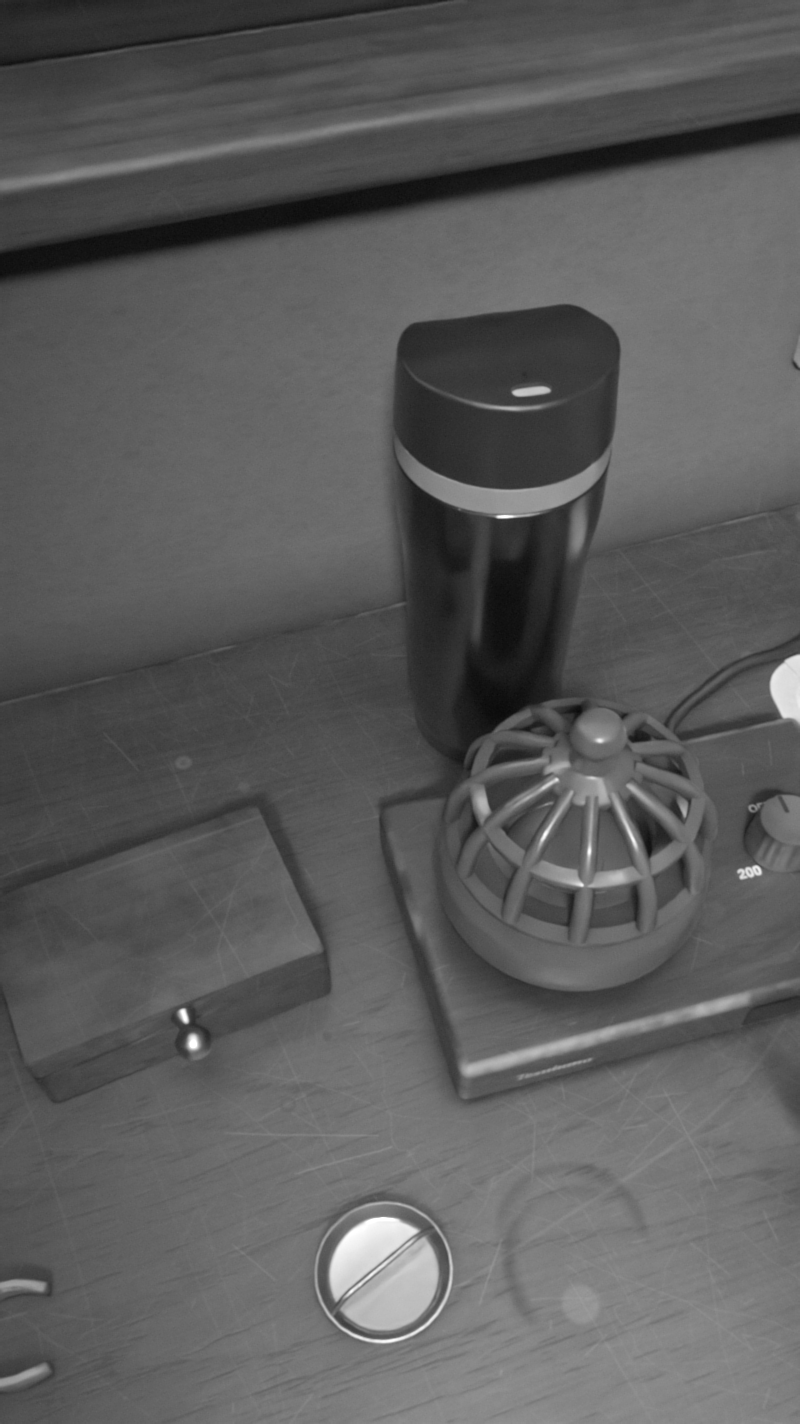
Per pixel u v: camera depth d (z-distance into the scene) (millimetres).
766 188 500
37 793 550
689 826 408
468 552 437
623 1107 474
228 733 571
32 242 378
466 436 395
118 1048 456
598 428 406
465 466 404
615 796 396
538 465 403
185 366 475
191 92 392
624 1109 474
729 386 586
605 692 589
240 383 490
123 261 431
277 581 590
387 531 587
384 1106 472
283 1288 435
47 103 387
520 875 400
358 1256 440
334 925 516
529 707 436
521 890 402
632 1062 484
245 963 459
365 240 457
